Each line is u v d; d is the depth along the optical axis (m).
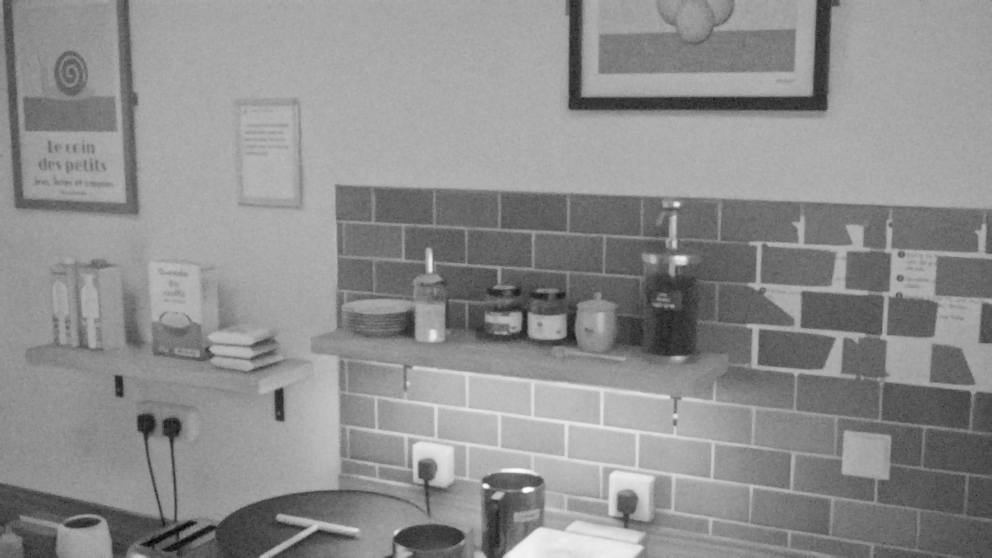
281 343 2.628
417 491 2.494
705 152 2.122
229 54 2.580
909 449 2.026
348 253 2.504
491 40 2.285
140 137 2.733
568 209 2.258
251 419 2.700
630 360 2.107
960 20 1.896
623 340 2.243
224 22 2.574
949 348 1.972
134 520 2.896
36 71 2.841
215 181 2.649
